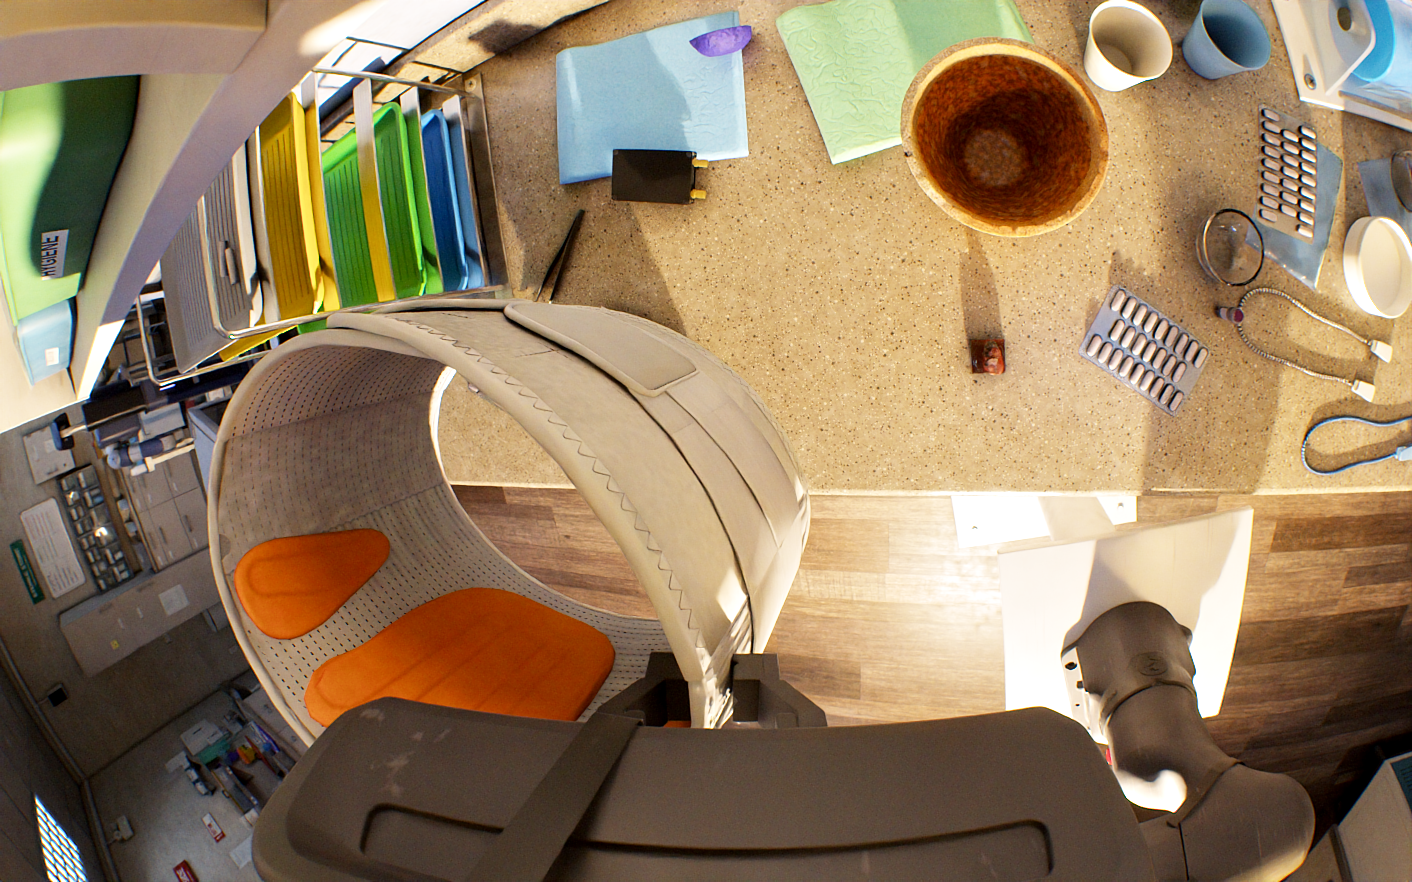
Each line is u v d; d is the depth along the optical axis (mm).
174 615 3581
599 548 1996
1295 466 343
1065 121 300
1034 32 333
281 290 488
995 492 501
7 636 2056
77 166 90
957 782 100
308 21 63
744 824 95
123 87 85
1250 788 240
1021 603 591
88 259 177
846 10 392
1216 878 208
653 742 119
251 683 4416
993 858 80
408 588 326
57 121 66
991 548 1403
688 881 84
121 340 3401
